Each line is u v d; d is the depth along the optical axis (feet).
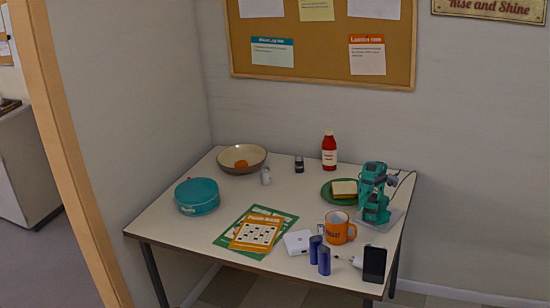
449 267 6.747
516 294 6.469
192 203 5.405
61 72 4.249
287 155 6.793
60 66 4.222
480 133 5.557
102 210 5.120
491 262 6.390
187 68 6.425
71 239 9.055
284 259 4.710
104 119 4.973
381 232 4.997
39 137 9.075
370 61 5.677
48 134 4.392
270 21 5.958
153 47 5.620
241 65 6.469
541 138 5.224
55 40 4.095
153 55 5.648
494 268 6.417
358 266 4.450
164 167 6.231
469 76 5.275
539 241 5.888
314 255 4.531
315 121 6.474
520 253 6.110
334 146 6.106
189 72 6.489
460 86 5.384
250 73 6.475
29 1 3.640
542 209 5.651
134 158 5.586
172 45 5.997
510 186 5.711
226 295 7.487
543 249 5.916
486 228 6.161
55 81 4.135
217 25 6.344
